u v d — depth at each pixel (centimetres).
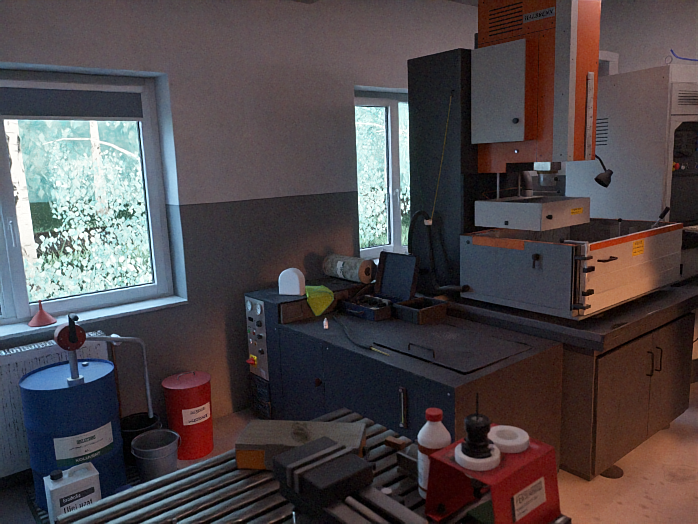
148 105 332.9
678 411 323.6
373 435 154.5
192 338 347.5
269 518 119.0
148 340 330.3
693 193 363.9
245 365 373.2
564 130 300.3
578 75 299.5
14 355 276.3
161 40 316.0
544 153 311.2
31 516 268.5
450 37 459.6
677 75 341.3
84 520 120.7
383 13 413.2
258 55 354.2
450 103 333.2
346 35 394.7
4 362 274.0
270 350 322.0
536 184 558.2
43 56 280.9
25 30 274.9
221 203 349.6
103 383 258.4
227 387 366.6
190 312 344.8
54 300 313.8
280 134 370.4
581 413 267.1
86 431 253.0
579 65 299.0
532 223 311.0
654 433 310.8
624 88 366.9
